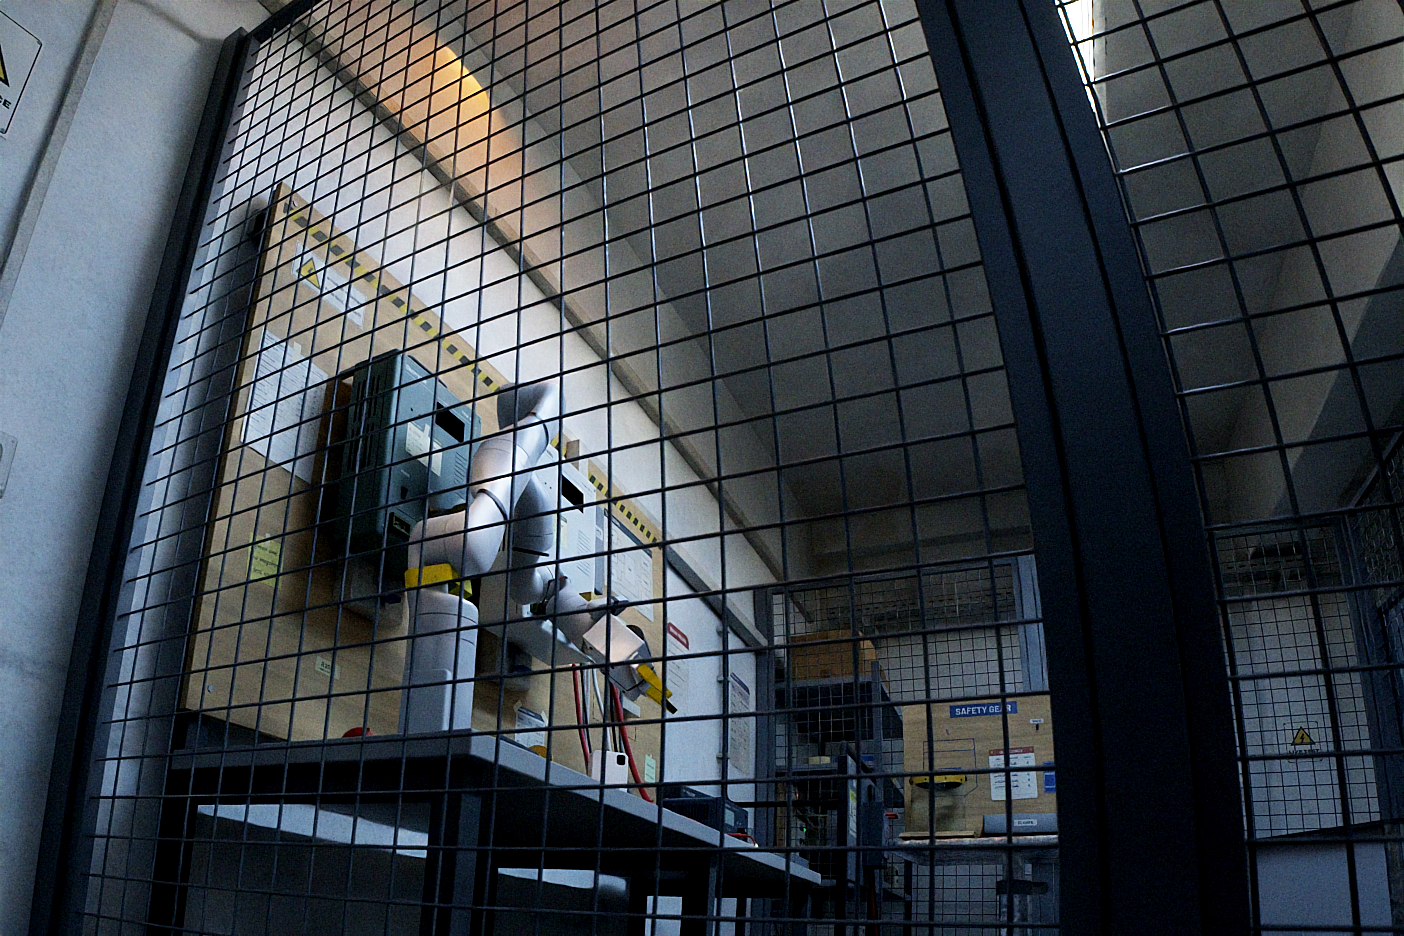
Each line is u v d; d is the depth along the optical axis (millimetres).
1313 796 3091
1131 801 437
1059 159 524
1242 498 3347
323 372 1553
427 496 885
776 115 2375
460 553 1178
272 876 904
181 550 1385
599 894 2415
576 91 2419
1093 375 491
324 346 1560
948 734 3144
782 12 2035
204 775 1250
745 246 2960
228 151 1385
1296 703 3199
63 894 1117
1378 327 1955
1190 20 1766
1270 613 3329
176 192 1399
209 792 1235
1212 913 406
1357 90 1692
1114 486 473
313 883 1565
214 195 1356
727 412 3801
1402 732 2168
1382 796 2175
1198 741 428
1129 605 457
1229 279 2550
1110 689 456
